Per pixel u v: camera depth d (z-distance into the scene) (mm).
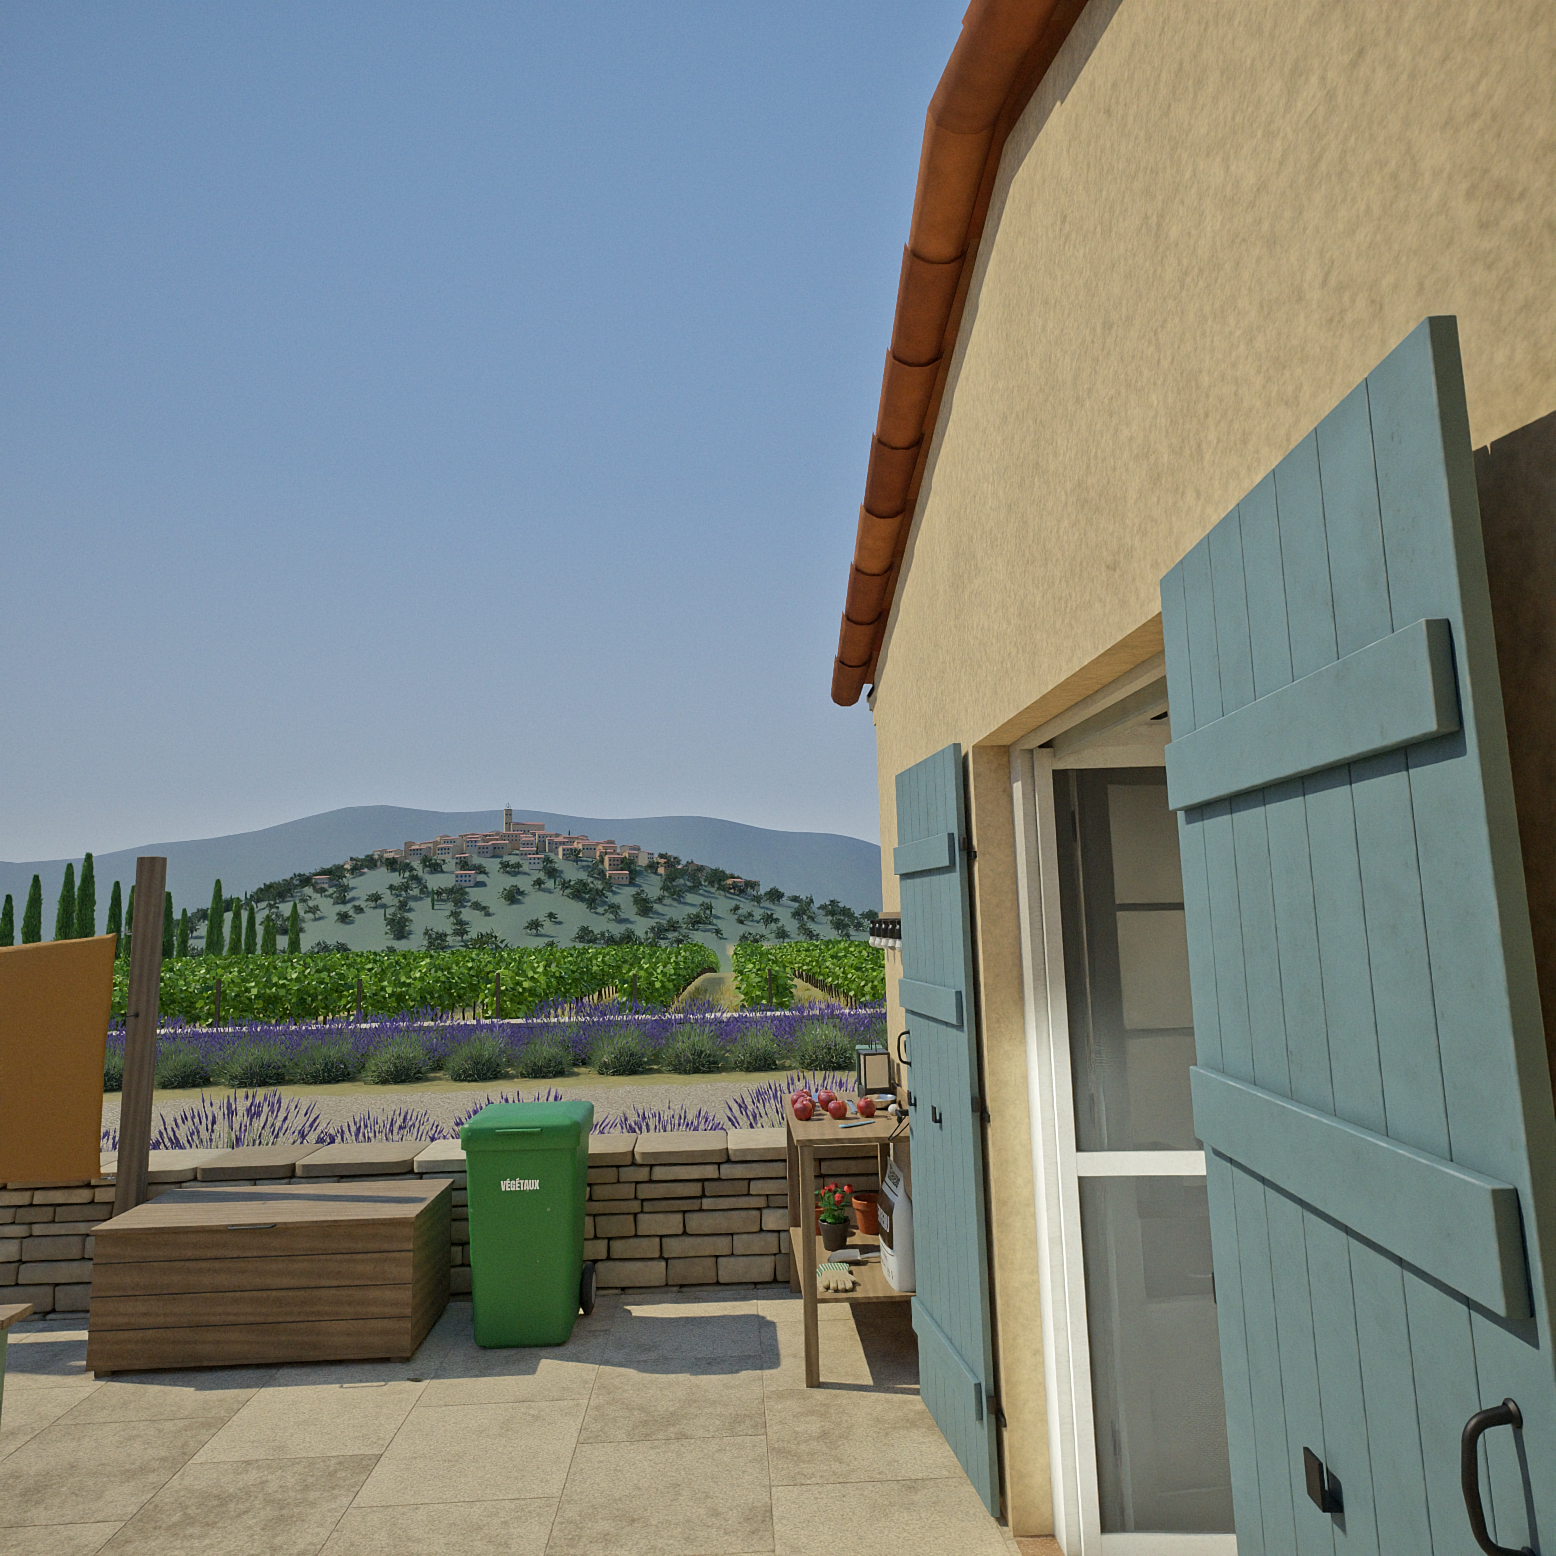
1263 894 1267
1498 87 962
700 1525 2835
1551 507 907
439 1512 2931
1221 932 1403
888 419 3525
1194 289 1575
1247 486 1425
